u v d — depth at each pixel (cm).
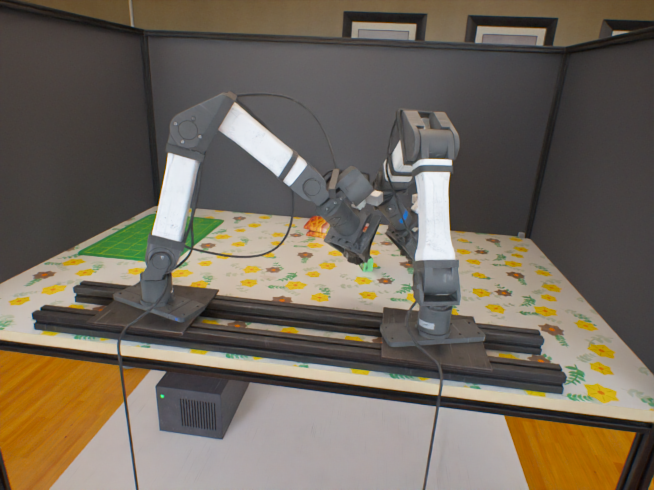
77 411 195.9
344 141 164.7
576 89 136.6
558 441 193.2
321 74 157.8
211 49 160.0
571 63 142.3
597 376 86.1
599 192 116.0
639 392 82.0
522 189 161.9
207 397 149.1
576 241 126.8
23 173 114.1
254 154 85.2
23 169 114.0
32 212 118.3
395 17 432.3
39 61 115.9
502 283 125.8
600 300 110.4
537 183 158.5
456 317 95.9
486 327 93.9
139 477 138.6
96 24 133.5
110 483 136.1
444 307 84.3
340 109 161.0
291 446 153.4
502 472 147.4
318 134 165.1
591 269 116.5
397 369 82.9
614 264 105.5
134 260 128.2
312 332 96.1
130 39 154.6
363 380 83.4
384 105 158.5
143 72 164.1
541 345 91.9
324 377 84.3
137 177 167.1
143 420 161.5
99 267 122.4
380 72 155.0
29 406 197.3
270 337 85.9
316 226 154.2
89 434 183.9
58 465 168.7
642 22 404.3
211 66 162.0
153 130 171.6
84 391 208.3
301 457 149.1
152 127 170.7
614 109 112.3
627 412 78.2
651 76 97.6
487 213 166.5
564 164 140.3
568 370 87.5
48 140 121.5
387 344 84.5
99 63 139.5
